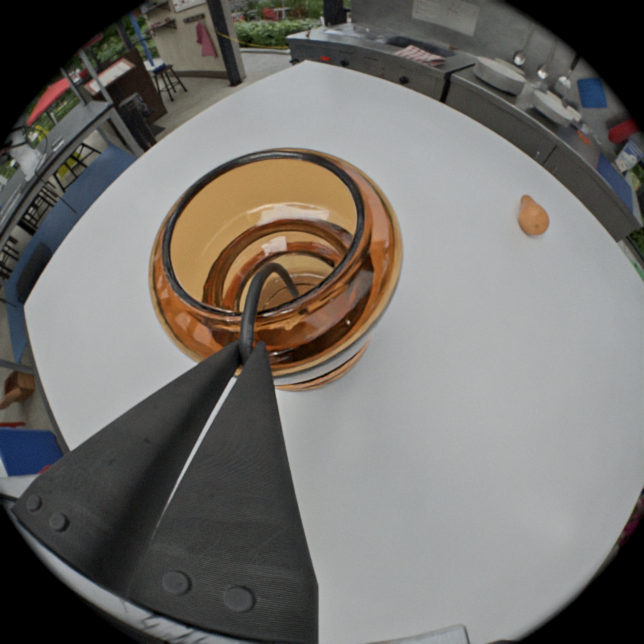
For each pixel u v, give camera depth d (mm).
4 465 514
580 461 299
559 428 323
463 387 356
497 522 289
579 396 334
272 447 59
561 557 237
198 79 2286
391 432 344
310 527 309
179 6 1052
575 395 336
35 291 445
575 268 405
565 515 270
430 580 268
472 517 298
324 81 603
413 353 373
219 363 102
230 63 1767
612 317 370
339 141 500
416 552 288
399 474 327
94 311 412
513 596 226
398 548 292
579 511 265
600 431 308
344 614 254
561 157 619
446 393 355
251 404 75
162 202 476
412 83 806
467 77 649
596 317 373
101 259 447
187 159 513
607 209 586
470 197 450
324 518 312
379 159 480
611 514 239
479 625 211
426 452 334
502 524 287
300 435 347
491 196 452
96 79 561
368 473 330
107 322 404
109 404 361
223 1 1035
